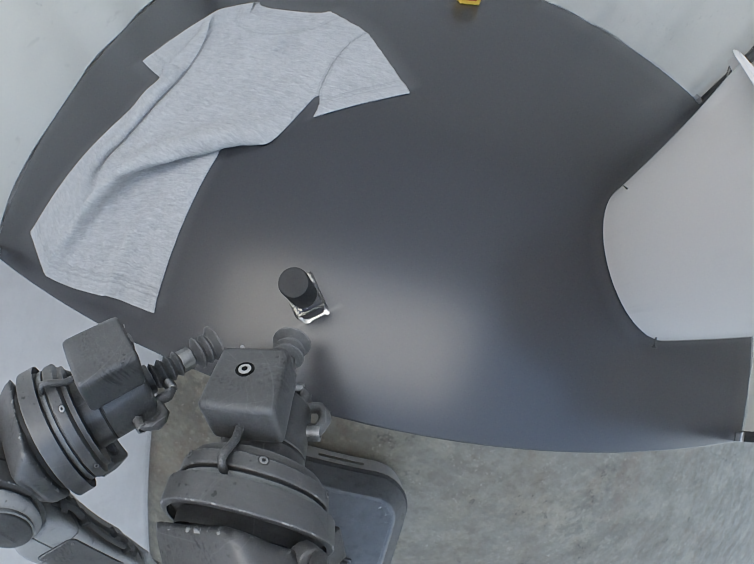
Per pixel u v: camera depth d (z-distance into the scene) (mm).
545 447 264
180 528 71
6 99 179
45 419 75
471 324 286
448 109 340
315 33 359
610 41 449
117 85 330
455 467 998
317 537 84
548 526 949
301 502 88
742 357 307
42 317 427
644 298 261
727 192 130
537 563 903
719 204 141
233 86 328
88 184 276
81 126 310
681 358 295
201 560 63
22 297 360
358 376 269
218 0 387
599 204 330
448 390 272
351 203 303
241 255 285
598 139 356
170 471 905
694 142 162
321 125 322
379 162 316
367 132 324
